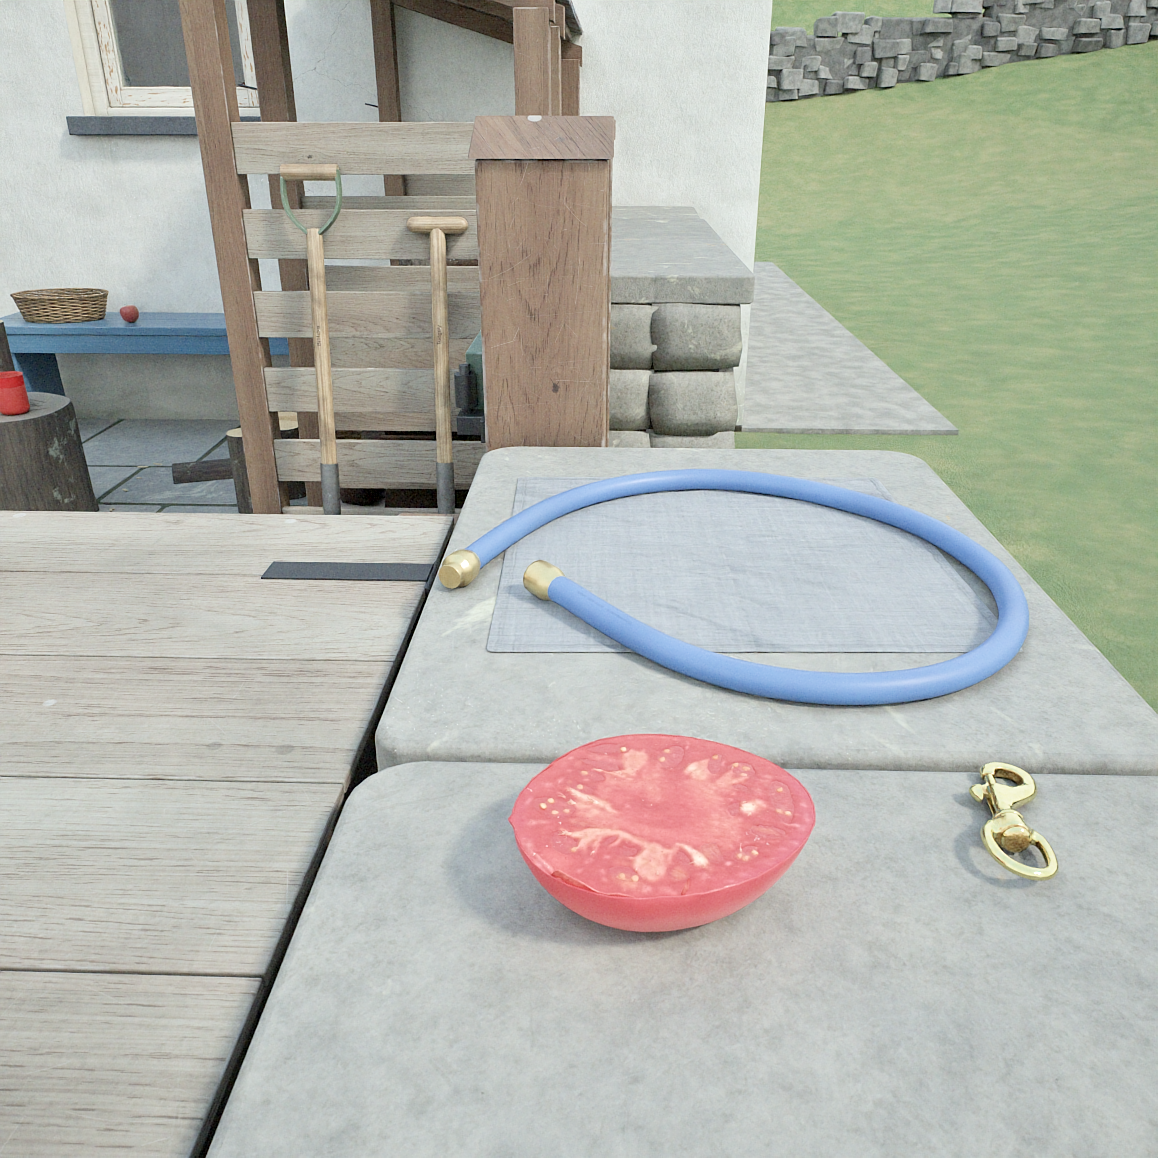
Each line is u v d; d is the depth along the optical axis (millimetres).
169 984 401
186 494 3352
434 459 2330
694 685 559
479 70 3616
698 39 3552
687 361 2138
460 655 590
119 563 785
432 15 3467
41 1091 357
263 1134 311
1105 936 387
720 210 3791
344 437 3531
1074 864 424
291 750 551
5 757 545
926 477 888
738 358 2144
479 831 444
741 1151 306
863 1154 305
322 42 3596
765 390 4730
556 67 2337
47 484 2966
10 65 3664
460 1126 313
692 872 364
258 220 2118
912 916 397
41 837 484
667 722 525
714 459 935
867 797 466
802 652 594
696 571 698
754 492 844
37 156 3790
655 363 2144
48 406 3008
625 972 370
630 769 421
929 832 444
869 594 665
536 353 953
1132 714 532
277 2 2311
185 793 516
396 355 2662
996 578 656
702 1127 313
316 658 647
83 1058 370
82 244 3924
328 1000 358
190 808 505
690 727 520
